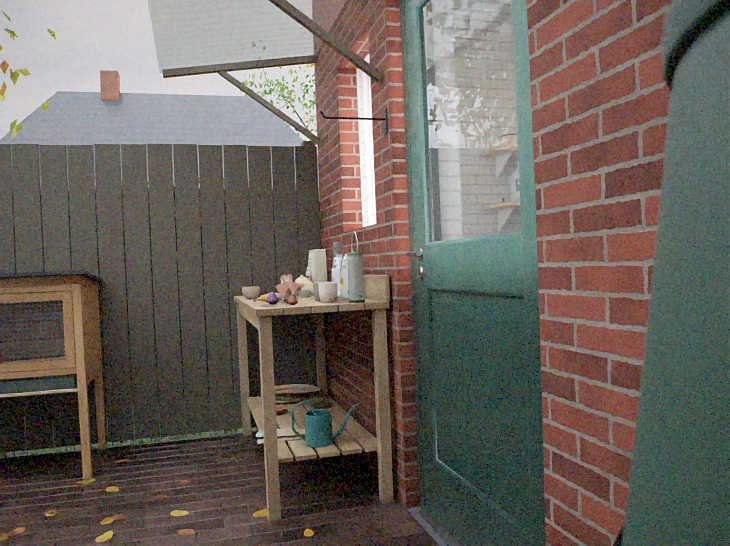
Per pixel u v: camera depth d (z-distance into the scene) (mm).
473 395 1964
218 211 3651
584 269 1260
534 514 1603
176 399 3588
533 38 1401
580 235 1268
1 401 3320
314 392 3516
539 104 1392
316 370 3828
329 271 3639
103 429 3432
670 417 243
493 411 1834
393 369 2531
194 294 3614
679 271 247
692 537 213
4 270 3321
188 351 3606
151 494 2709
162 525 2367
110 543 2217
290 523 2350
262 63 3610
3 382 2844
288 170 3769
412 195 2394
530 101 1536
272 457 2375
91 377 3128
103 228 3468
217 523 2372
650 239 1071
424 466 2394
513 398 1713
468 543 2019
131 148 3507
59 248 3402
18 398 3345
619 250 1152
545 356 1417
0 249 3315
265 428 2367
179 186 3586
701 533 208
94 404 3459
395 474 2567
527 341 1605
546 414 1423
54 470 3083
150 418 3547
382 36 2473
